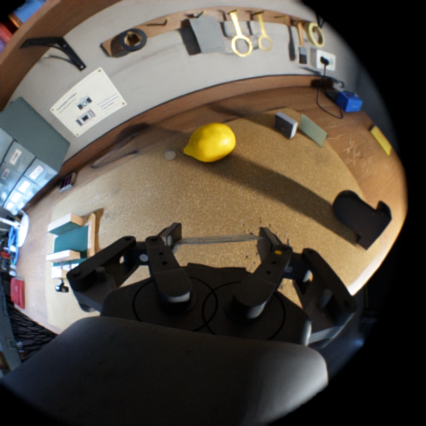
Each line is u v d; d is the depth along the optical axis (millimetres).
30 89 226
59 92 281
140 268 250
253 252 190
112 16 136
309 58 166
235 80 327
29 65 148
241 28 168
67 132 406
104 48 215
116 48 216
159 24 173
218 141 227
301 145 215
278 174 219
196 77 329
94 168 457
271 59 237
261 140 261
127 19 154
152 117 418
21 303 336
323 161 179
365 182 106
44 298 317
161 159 345
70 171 534
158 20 162
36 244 452
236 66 288
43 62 179
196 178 285
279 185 211
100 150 487
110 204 348
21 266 462
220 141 227
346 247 108
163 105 387
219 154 243
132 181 351
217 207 244
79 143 460
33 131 287
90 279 63
